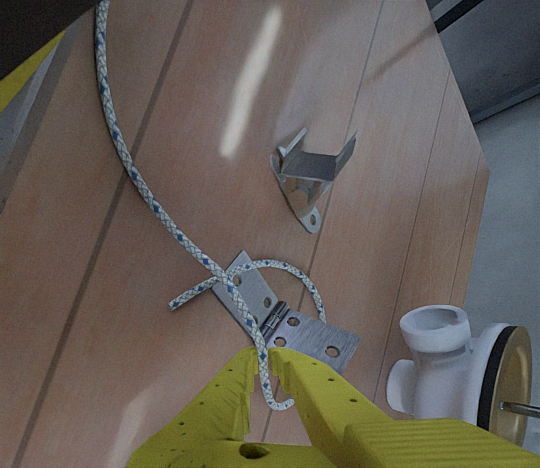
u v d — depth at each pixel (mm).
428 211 235
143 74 99
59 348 90
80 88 88
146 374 107
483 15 1319
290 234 145
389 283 206
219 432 57
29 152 82
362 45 168
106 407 99
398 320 218
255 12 123
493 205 1027
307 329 132
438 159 239
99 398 98
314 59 146
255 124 128
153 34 100
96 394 97
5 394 83
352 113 168
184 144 109
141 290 103
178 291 112
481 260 1001
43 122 84
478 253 1016
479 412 145
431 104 225
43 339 87
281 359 88
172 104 105
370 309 194
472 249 302
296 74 140
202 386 121
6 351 82
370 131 179
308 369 78
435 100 228
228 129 120
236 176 124
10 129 67
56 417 91
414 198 219
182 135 108
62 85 86
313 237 155
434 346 162
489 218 1024
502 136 1079
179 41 105
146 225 103
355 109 169
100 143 92
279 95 134
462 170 271
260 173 131
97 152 92
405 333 174
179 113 107
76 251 91
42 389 88
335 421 56
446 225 258
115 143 93
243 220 128
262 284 135
